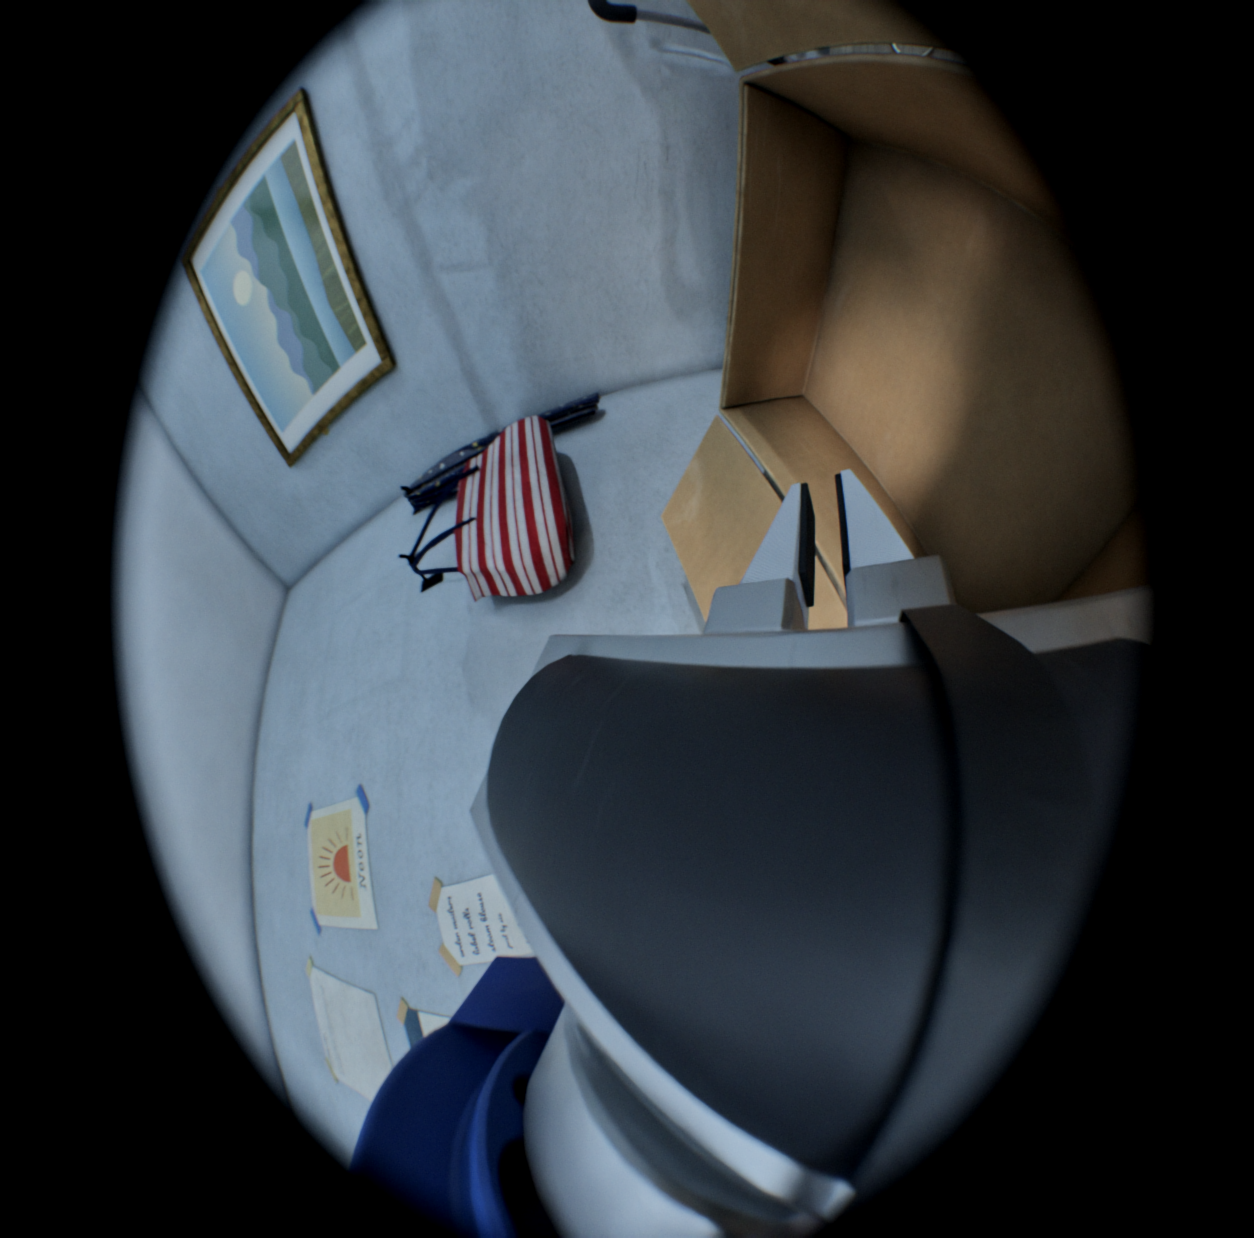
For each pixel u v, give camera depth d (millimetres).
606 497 587
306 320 261
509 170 318
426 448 652
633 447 656
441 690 426
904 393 134
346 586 564
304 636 503
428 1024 175
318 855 263
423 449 649
